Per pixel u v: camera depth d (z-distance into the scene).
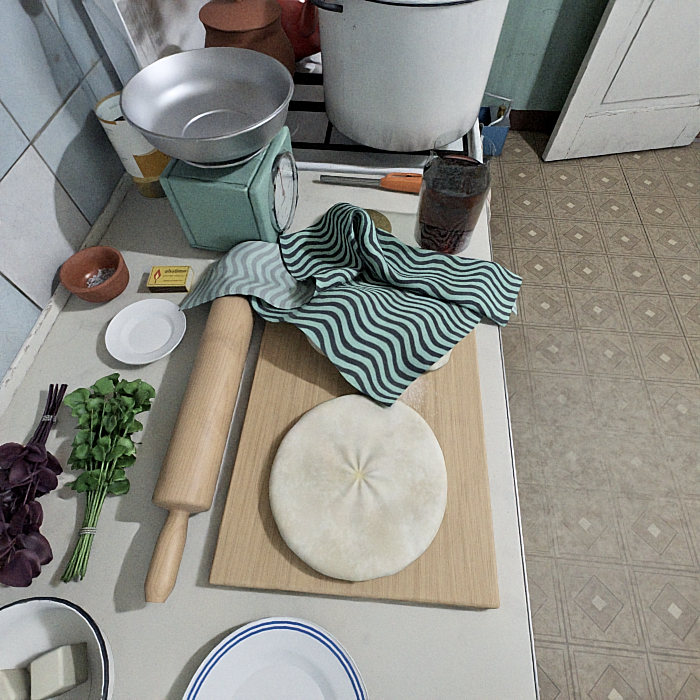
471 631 0.371
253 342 0.527
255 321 0.544
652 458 1.302
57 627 0.363
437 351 0.479
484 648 0.365
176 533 0.378
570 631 1.072
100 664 0.351
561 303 1.613
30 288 0.504
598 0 1.701
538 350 1.505
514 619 0.375
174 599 0.384
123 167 0.664
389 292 0.534
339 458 0.416
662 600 1.107
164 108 0.512
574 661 1.040
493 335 0.532
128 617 0.377
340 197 0.667
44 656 0.334
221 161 0.460
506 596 0.385
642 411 1.383
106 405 0.453
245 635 0.356
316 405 0.466
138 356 0.503
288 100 0.452
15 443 0.433
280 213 0.579
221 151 0.439
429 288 0.528
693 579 1.132
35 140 0.496
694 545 1.175
